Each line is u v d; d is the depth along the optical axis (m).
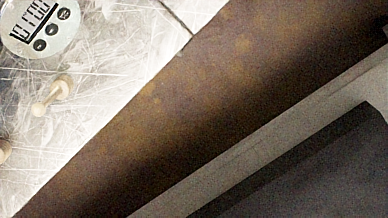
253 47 1.466
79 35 0.587
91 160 1.562
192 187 1.346
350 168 1.220
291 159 1.260
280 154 1.319
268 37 1.458
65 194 1.593
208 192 1.349
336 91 1.275
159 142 1.544
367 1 1.428
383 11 1.435
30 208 1.607
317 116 1.291
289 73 1.484
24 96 0.607
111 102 0.608
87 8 0.579
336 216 1.254
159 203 1.375
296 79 1.489
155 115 1.522
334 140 1.203
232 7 1.436
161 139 1.542
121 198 1.594
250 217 1.257
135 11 0.579
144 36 0.587
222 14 1.442
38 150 0.625
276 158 1.318
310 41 1.459
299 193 1.239
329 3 1.431
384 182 1.229
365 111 1.226
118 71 0.598
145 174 1.572
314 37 1.456
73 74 0.599
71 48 0.591
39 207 1.605
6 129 0.618
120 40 0.588
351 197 1.240
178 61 1.478
